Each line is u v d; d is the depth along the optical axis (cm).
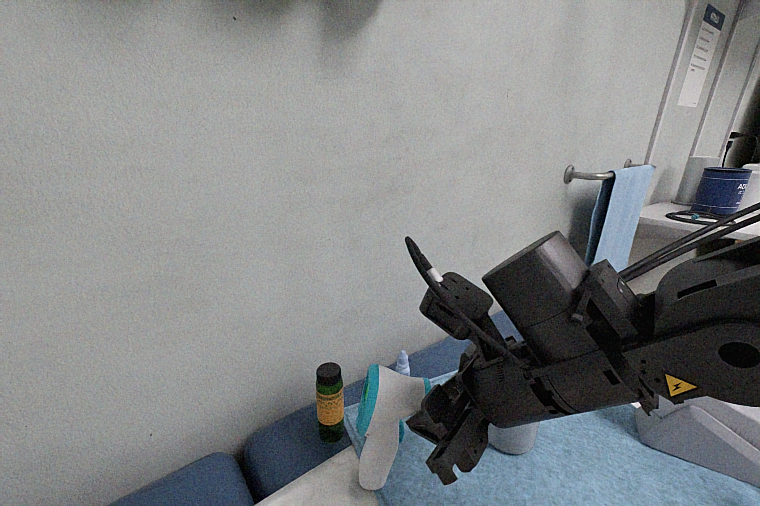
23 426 33.8
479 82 58.1
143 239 35.3
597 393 21.4
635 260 138.2
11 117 27.8
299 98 40.8
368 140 48.1
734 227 25.4
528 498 37.5
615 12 77.5
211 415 45.3
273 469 40.8
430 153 55.8
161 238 36.2
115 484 40.5
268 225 42.8
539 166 76.6
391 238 55.8
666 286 20.4
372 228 52.9
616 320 20.1
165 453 43.0
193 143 35.6
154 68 32.1
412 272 61.2
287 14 37.6
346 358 57.2
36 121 28.7
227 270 41.3
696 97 125.8
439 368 57.8
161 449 42.6
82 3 28.4
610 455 42.6
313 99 41.8
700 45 113.5
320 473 40.1
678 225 101.6
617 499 37.6
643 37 88.7
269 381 49.3
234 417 47.5
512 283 22.4
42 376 33.6
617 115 92.6
